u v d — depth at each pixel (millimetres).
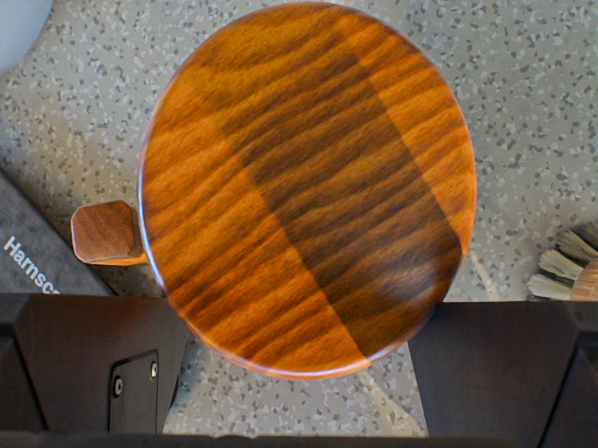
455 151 121
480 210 238
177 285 130
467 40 240
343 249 124
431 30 242
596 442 58
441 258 121
